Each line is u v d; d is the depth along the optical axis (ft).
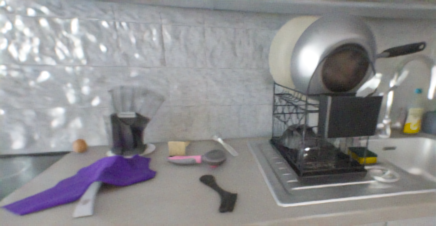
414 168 3.856
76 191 2.132
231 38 3.197
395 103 4.009
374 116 2.091
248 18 3.172
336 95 2.159
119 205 1.963
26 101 2.935
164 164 2.704
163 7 2.944
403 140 3.716
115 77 3.048
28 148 3.085
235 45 3.232
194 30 3.080
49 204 1.917
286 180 2.415
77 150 2.915
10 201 2.012
